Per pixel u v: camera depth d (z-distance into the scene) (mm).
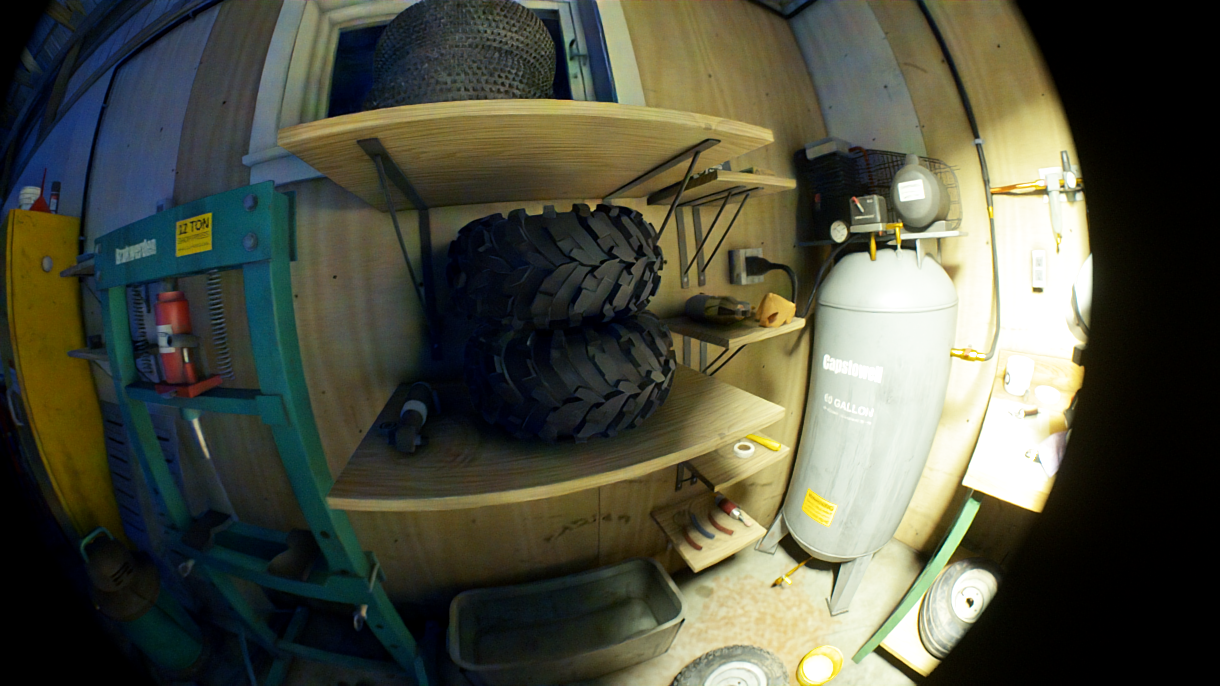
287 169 635
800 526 630
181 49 524
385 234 700
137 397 318
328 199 674
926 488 430
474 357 444
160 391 320
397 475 342
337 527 409
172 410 575
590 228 376
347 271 687
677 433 392
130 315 536
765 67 891
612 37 764
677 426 411
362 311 695
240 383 634
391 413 536
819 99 944
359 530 692
